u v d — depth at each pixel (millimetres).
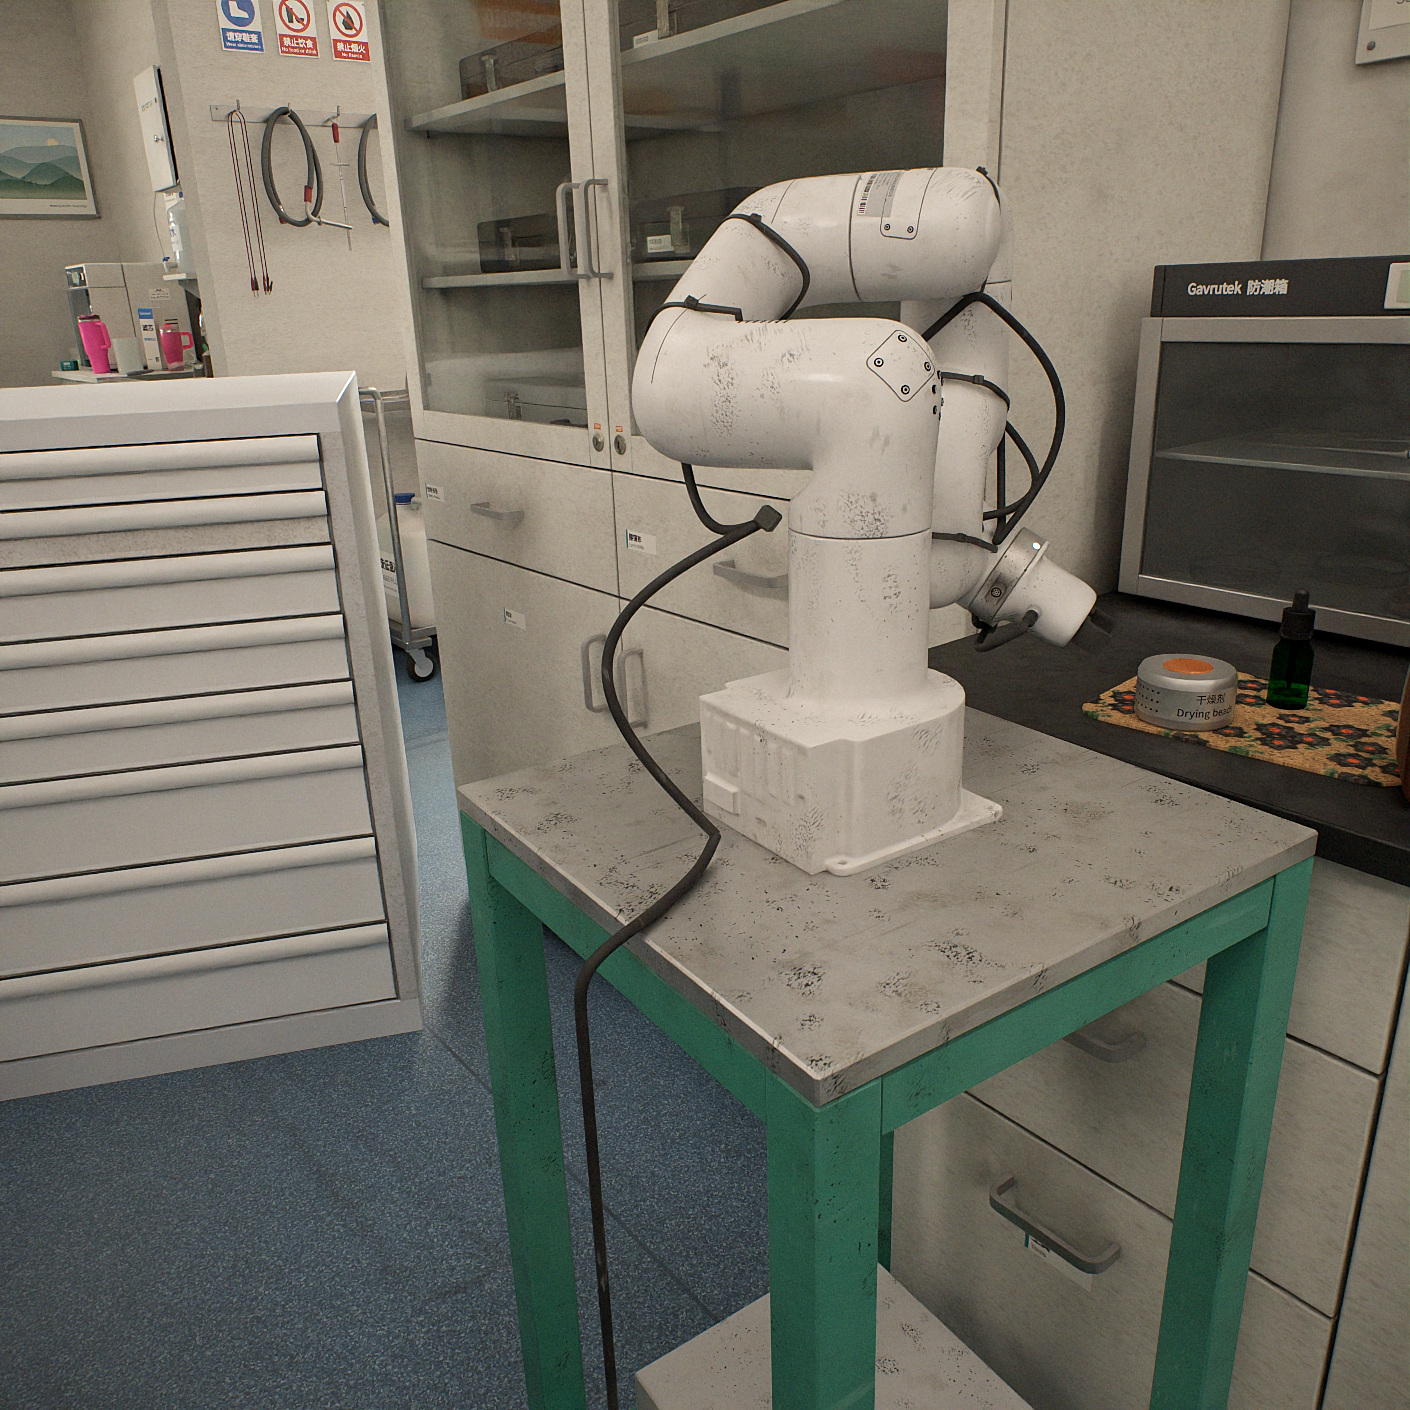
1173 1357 788
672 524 1516
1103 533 1275
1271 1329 879
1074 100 1073
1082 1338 1041
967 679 998
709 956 555
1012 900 595
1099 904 588
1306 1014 796
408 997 1872
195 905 1739
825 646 639
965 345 821
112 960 1740
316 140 3455
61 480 1513
